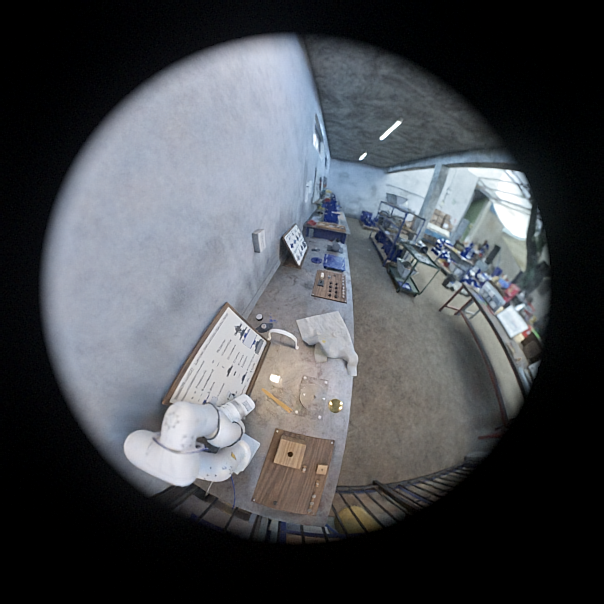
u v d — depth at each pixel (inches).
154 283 9.33
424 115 21.71
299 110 24.12
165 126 4.23
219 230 16.91
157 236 8.60
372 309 74.78
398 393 39.48
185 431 4.69
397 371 46.85
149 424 6.66
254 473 9.69
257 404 18.68
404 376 44.57
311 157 56.32
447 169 49.99
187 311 14.21
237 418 11.74
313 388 20.00
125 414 4.51
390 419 32.28
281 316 33.49
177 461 2.87
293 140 29.30
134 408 5.70
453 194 136.24
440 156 48.32
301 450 11.68
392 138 60.96
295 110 22.16
